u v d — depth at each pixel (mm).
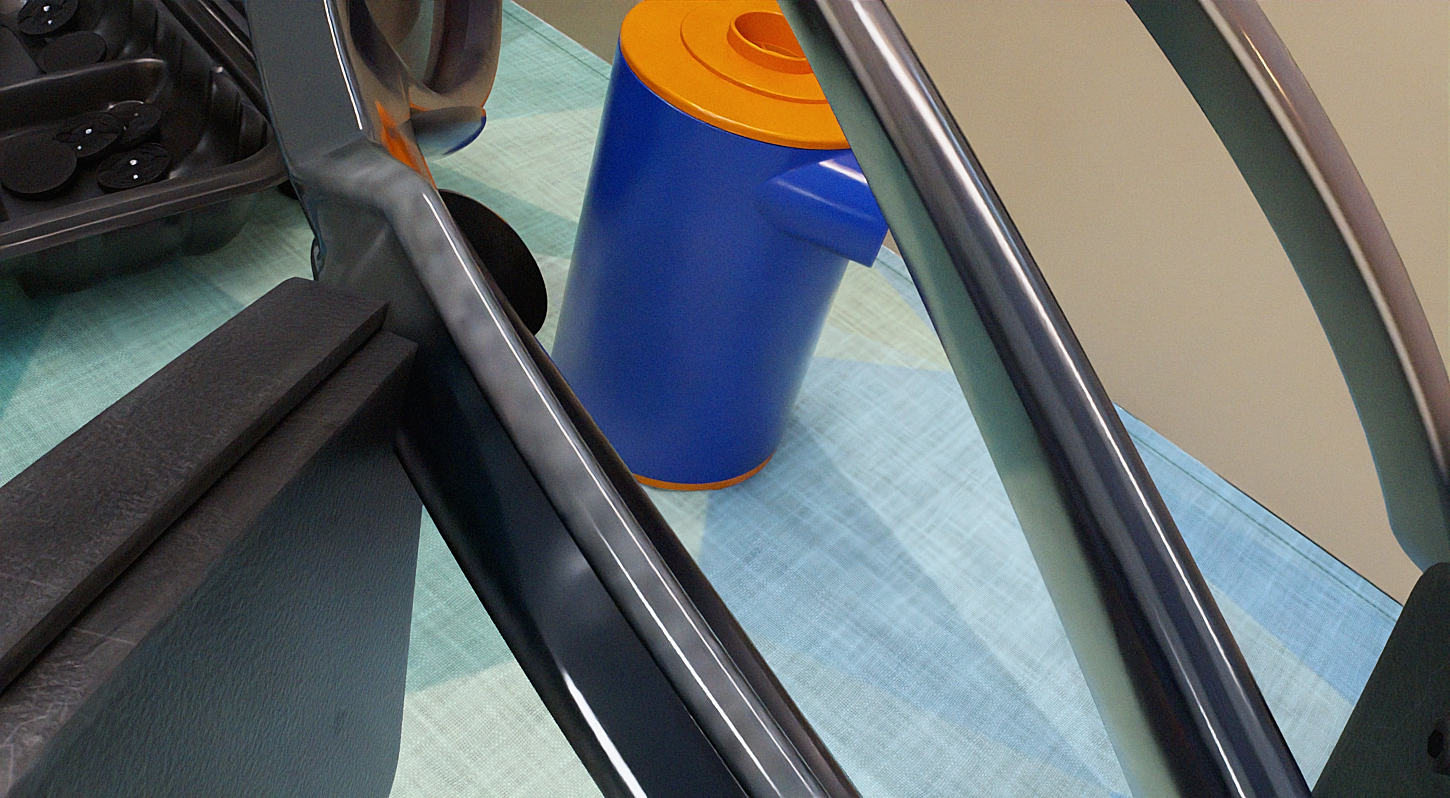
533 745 296
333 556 51
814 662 336
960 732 331
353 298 57
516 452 55
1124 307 438
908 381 435
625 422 354
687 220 308
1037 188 441
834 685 332
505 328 56
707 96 295
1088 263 440
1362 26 350
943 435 419
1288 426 416
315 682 52
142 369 350
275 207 418
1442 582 58
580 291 346
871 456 402
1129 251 428
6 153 394
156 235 356
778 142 292
